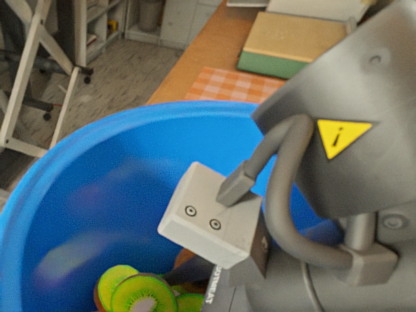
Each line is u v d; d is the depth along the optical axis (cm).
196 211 12.0
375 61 7.6
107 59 309.2
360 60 7.6
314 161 9.3
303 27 93.6
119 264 31.8
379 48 7.4
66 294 24.4
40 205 15.1
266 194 8.5
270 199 8.3
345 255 8.9
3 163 172.3
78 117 236.2
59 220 18.4
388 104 7.6
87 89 266.3
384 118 7.7
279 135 9.1
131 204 25.4
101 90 265.9
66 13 235.8
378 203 8.5
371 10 122.5
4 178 171.2
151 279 23.7
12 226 13.4
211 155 23.2
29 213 14.2
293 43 85.0
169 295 23.5
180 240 12.7
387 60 7.4
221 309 15.6
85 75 284.0
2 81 271.1
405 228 9.0
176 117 20.4
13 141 112.2
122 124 19.2
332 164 8.9
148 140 21.0
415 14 7.0
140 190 24.6
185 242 12.7
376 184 8.3
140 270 34.7
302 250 8.4
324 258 8.6
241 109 20.8
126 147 20.5
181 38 318.6
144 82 278.5
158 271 35.4
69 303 26.2
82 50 279.3
